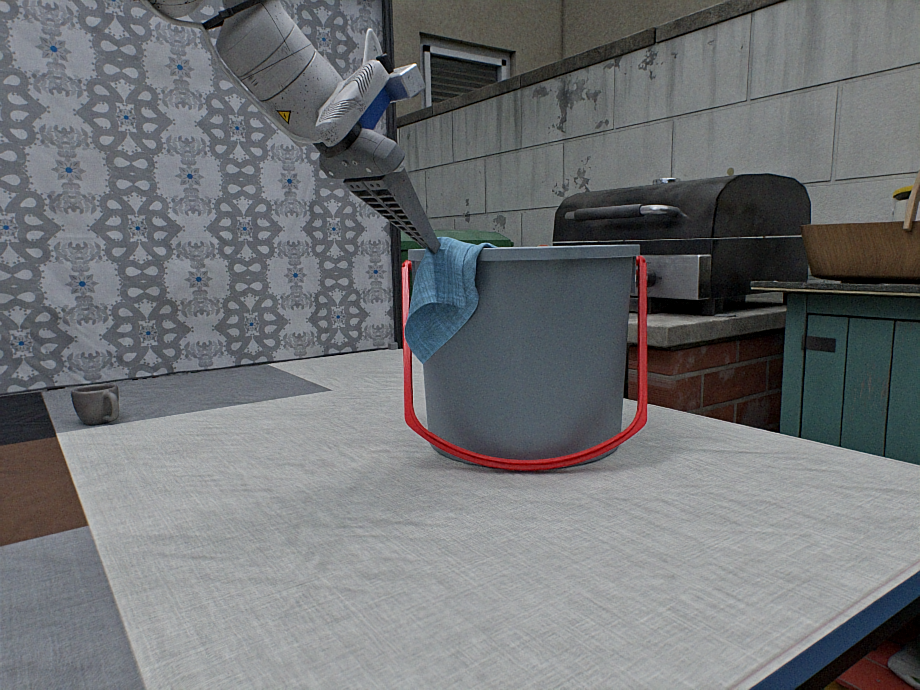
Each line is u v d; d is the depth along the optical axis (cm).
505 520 63.0
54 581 53.6
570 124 221.8
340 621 46.7
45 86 123.2
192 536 61.2
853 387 111.0
